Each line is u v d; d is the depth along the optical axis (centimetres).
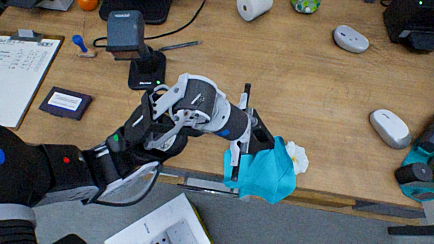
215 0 78.2
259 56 67.8
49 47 68.2
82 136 56.6
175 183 116.9
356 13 75.9
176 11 75.8
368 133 57.5
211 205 130.5
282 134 57.2
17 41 69.1
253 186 53.6
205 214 128.5
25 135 56.7
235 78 64.4
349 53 68.5
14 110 59.1
